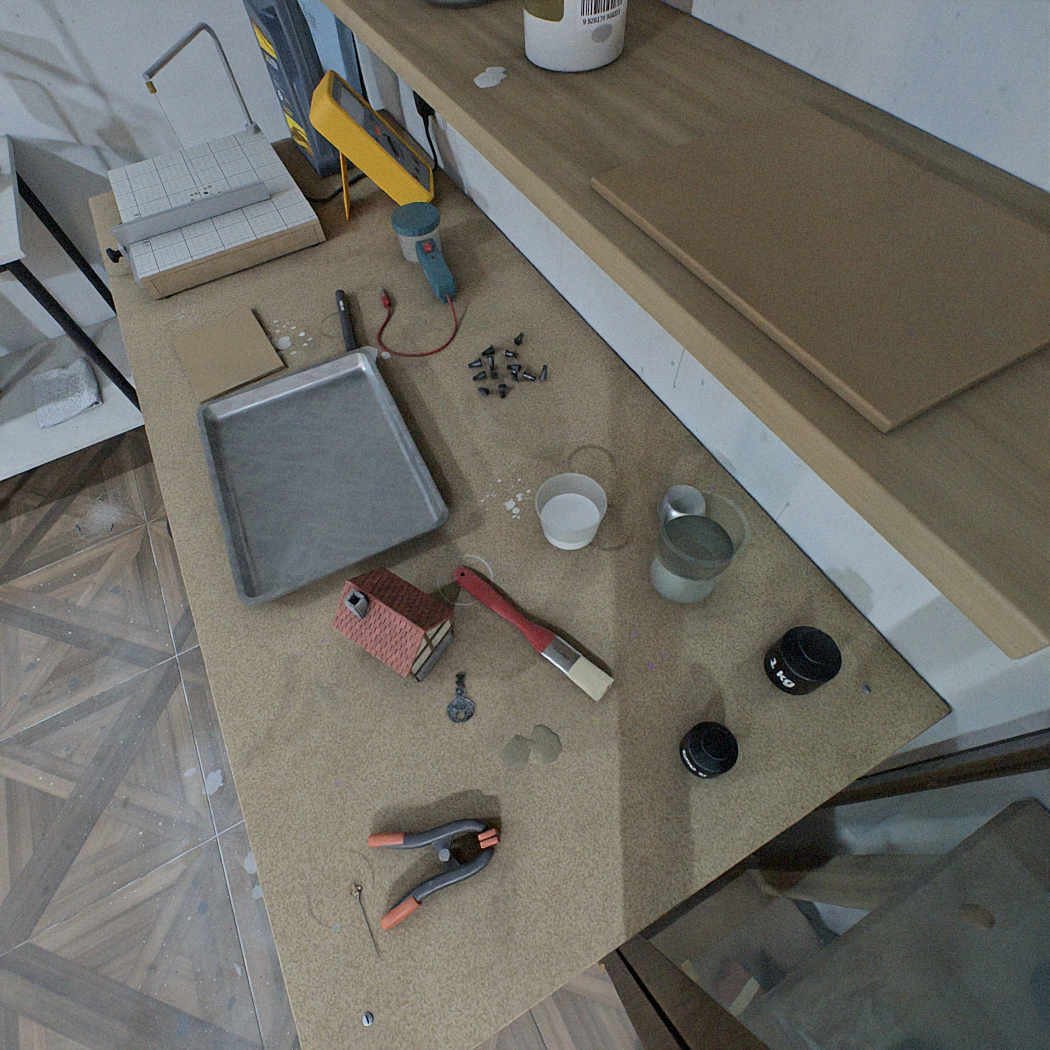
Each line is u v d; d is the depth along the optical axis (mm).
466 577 584
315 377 742
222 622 581
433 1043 403
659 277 269
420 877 456
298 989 423
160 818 1278
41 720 1410
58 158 1538
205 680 1439
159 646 1494
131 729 1385
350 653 557
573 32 364
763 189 291
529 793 483
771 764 485
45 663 1486
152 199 937
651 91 366
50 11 1338
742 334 246
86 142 1541
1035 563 184
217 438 704
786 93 355
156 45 1467
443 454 679
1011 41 276
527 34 383
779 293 249
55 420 1627
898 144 318
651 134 338
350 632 507
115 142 1570
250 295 859
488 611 572
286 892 456
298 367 771
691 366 624
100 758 1353
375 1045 404
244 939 1153
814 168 299
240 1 1481
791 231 272
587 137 340
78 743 1374
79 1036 1087
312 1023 413
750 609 558
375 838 457
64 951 1158
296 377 731
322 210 969
